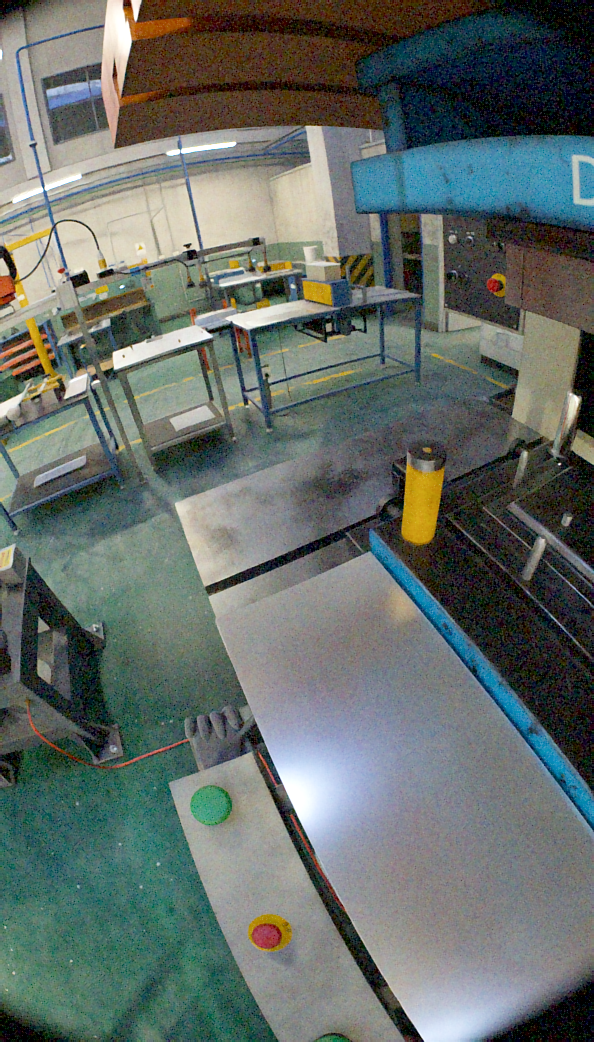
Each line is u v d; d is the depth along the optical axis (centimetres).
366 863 21.6
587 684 25.8
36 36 254.4
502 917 15.1
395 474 68.4
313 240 630.0
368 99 23.9
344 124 33.2
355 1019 19.4
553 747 23.2
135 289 538.0
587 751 21.5
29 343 616.0
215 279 503.5
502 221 20.1
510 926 14.2
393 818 24.0
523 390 78.5
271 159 627.9
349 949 31.1
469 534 39.9
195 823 45.5
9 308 84.4
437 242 382.1
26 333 662.3
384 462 76.6
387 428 86.4
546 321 63.8
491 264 75.3
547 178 10.3
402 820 23.7
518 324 77.3
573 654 28.1
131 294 540.7
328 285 262.2
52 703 112.6
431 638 36.0
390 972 14.0
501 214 14.0
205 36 10.8
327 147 381.5
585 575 29.7
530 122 17.8
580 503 35.4
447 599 36.6
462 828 21.9
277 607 42.2
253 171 635.2
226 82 18.2
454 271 85.1
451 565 39.6
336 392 311.6
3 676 99.2
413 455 36.1
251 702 34.2
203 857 41.3
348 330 279.9
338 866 21.8
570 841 17.7
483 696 30.1
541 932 12.7
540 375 71.8
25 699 104.1
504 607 34.3
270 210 704.3
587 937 10.4
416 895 18.7
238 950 29.9
